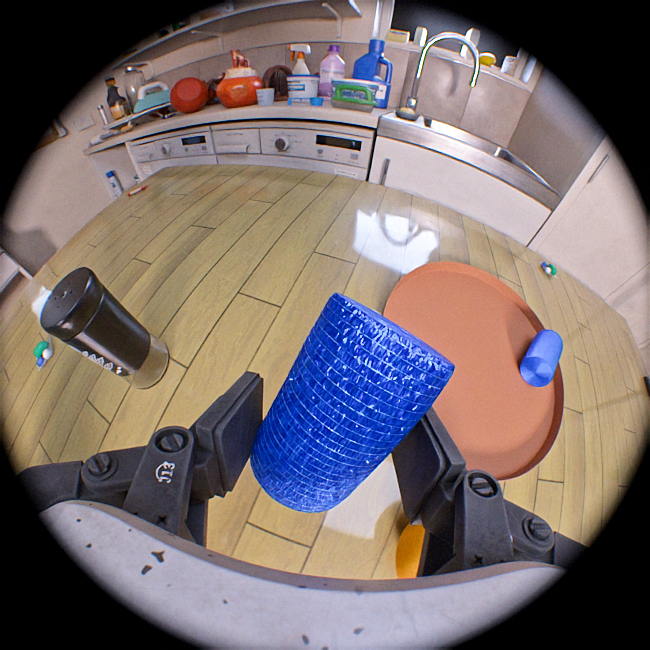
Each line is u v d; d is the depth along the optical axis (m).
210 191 0.418
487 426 0.197
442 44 0.446
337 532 0.147
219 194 0.408
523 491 0.155
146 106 0.552
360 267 0.303
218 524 0.141
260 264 0.296
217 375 0.214
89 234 0.353
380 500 0.163
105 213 0.403
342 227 0.350
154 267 0.289
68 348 0.205
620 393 0.212
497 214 0.491
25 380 0.165
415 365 0.051
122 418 0.176
